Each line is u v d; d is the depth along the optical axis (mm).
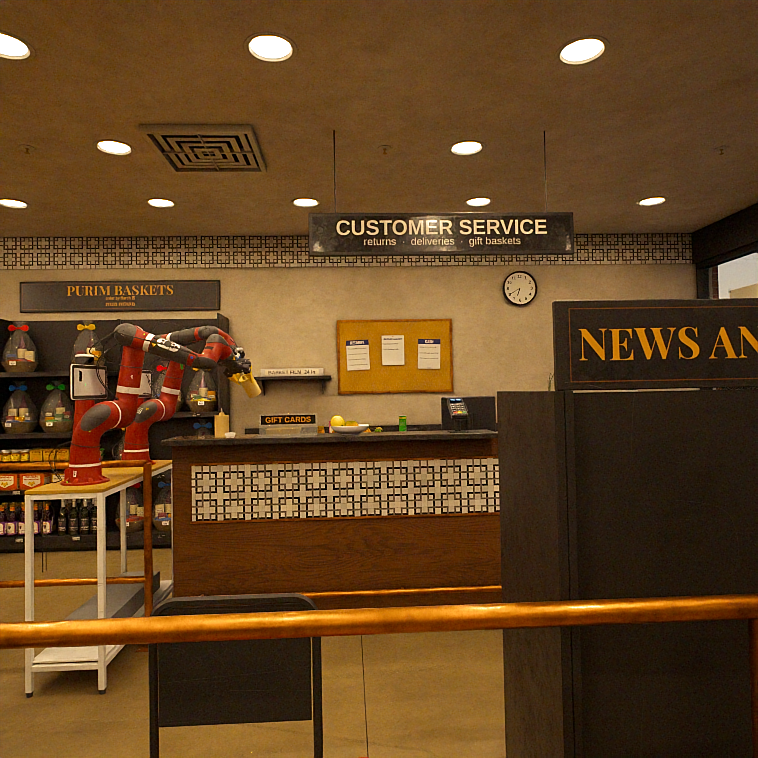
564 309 1013
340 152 3515
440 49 2469
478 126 3202
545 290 5477
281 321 5346
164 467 3381
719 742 1008
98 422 2670
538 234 3243
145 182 3949
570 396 973
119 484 2714
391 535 3141
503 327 5447
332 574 3120
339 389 5335
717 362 1023
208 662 983
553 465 982
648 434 1017
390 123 3146
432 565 3148
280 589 3104
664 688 1006
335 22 2275
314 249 3179
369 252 3194
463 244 3221
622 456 1014
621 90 2842
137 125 3111
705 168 3892
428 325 5398
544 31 2358
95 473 2700
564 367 1010
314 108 2962
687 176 4035
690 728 1006
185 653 981
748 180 4138
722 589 1016
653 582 1010
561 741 968
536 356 5455
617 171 3915
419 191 4234
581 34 2383
